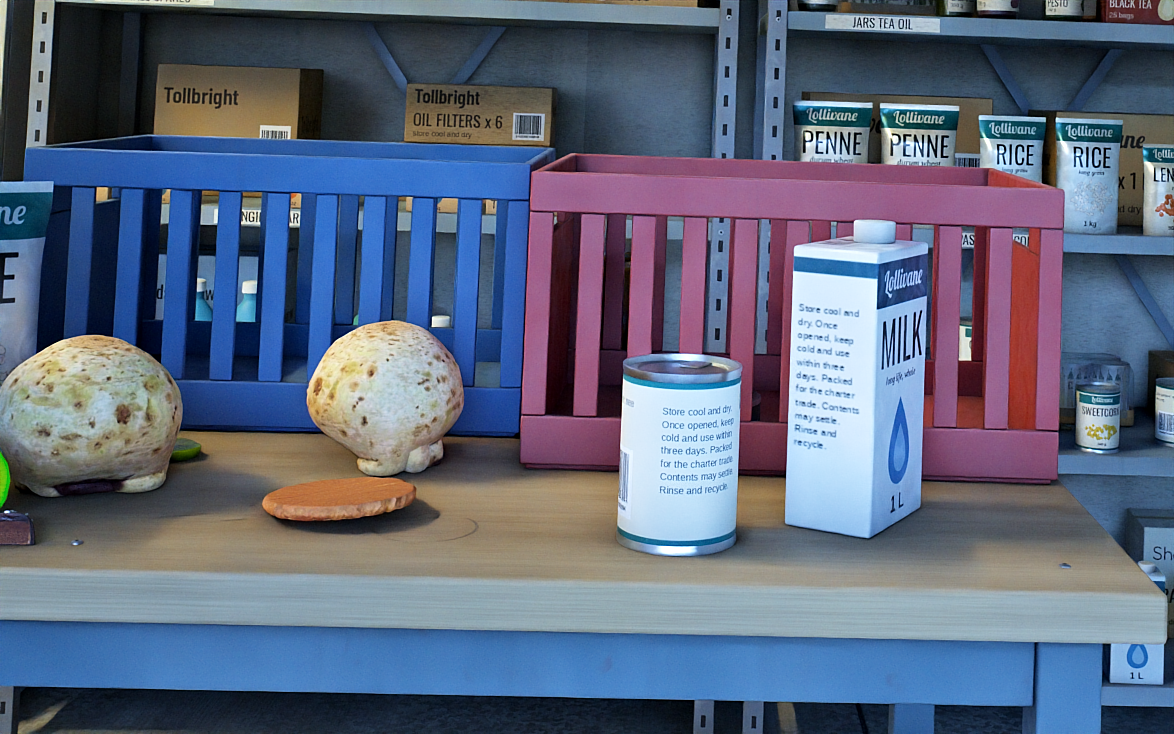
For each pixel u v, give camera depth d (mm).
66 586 894
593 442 1159
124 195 1249
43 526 976
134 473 1050
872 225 1077
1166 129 2956
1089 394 2740
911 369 1071
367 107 3139
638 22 2715
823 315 1033
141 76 3108
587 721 2808
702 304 1167
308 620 899
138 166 1249
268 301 1251
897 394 1048
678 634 941
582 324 1164
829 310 1031
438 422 1137
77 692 2855
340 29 3145
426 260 1260
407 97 2914
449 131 2917
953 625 914
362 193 1259
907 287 1063
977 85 3193
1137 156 2948
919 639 947
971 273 3173
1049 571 957
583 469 1162
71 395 1018
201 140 1539
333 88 3138
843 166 1466
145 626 929
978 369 1459
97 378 1029
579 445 1159
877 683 945
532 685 936
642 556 958
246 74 2887
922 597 914
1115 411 2740
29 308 1132
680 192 1170
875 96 2883
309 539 968
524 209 1267
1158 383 2829
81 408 1015
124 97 3081
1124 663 2706
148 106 3121
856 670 945
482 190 1264
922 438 1165
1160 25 2753
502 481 1123
